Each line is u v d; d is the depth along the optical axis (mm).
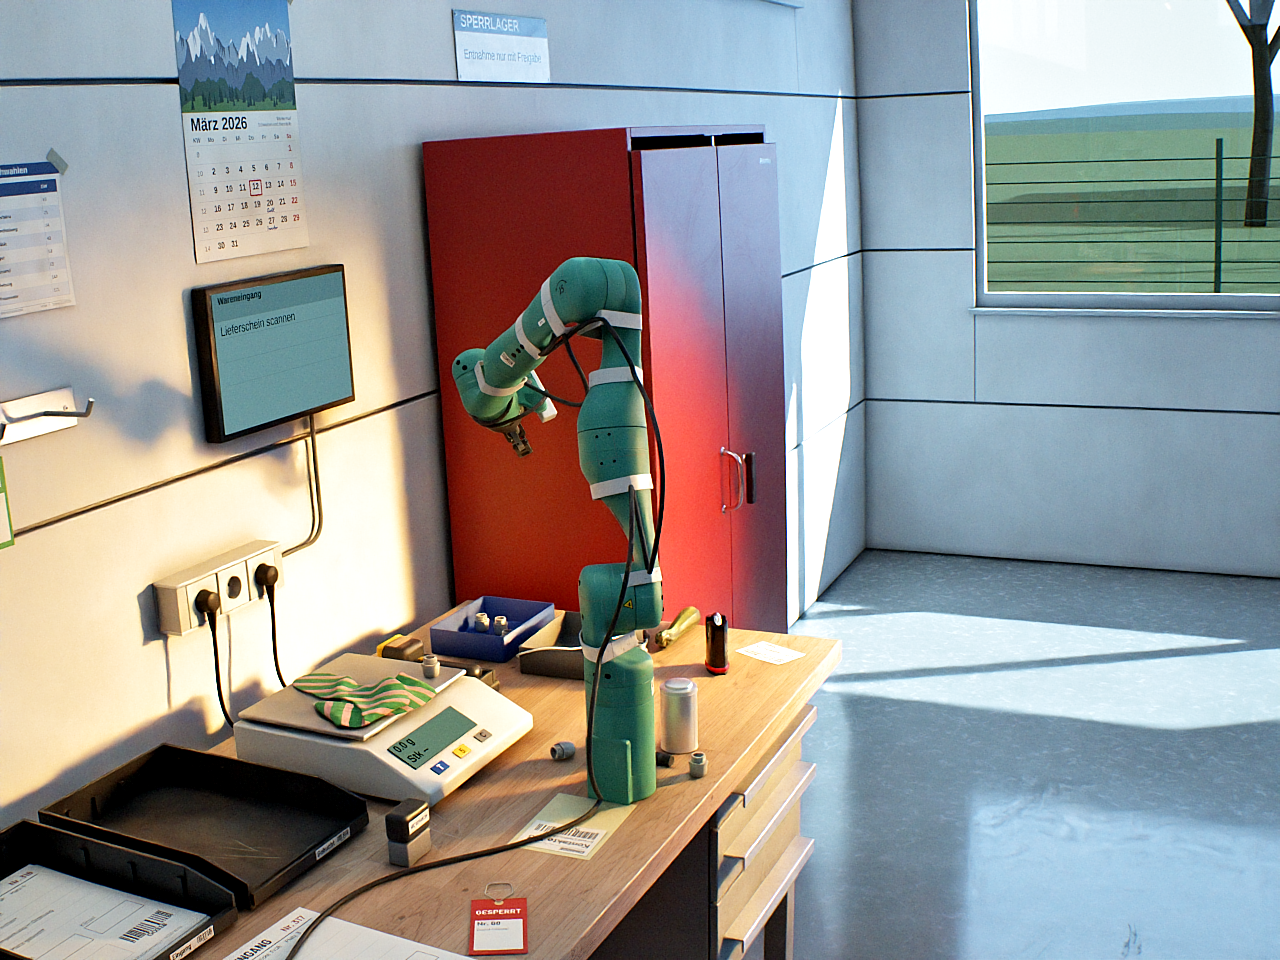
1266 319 4837
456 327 2778
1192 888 3010
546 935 1566
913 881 3200
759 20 4439
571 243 2606
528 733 2143
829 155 5160
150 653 2182
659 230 2582
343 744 1947
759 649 2410
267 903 1685
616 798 1879
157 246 2147
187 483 2237
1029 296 5317
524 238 2655
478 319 2748
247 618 2383
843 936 3002
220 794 1982
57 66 1947
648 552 1831
